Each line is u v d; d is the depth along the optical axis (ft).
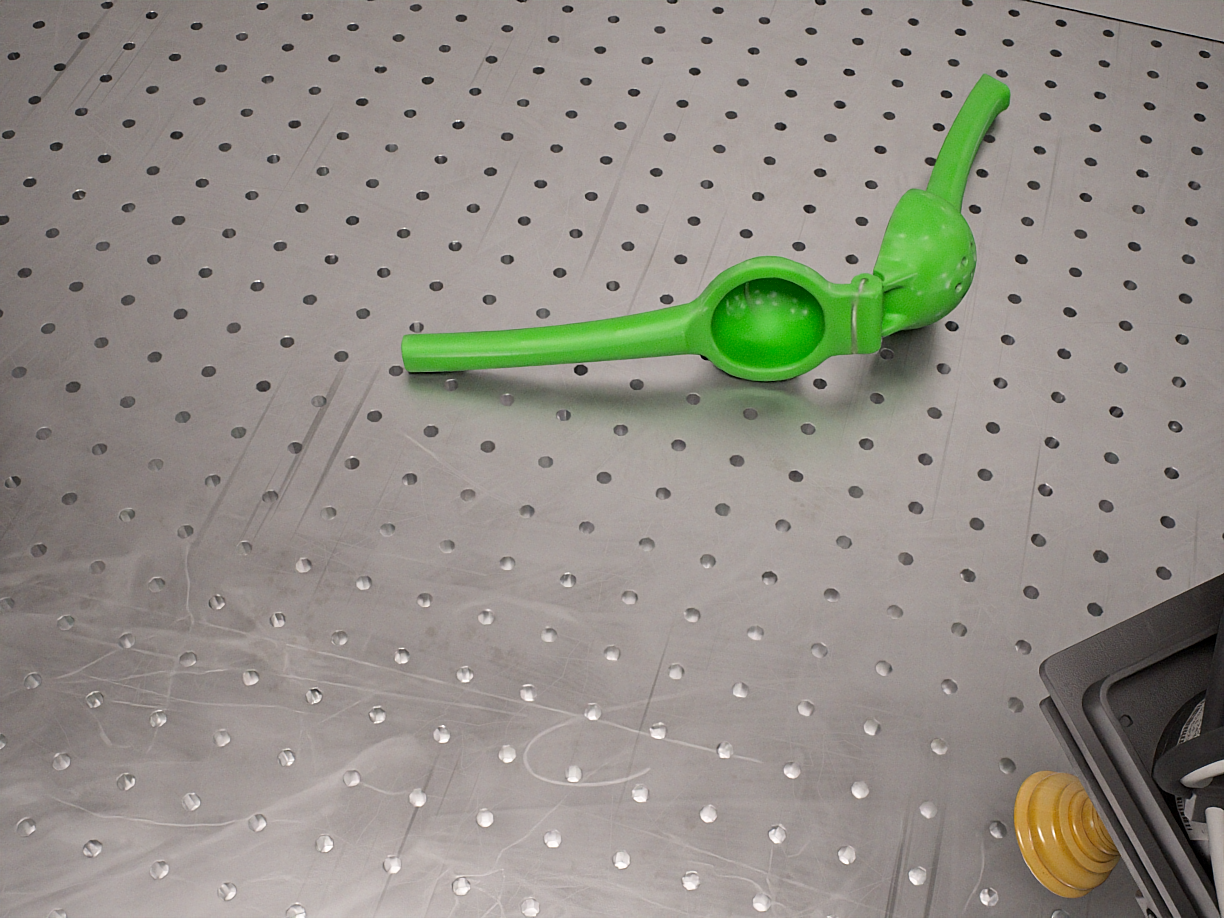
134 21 2.340
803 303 1.960
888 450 1.917
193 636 1.725
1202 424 1.962
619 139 2.230
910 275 1.876
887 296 1.905
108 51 2.298
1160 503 1.886
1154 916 1.203
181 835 1.588
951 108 2.298
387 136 2.214
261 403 1.921
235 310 2.009
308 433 1.897
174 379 1.938
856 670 1.733
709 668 1.727
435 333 1.934
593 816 1.618
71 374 1.936
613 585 1.786
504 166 2.187
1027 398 1.976
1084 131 2.280
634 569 1.800
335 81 2.279
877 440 1.926
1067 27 2.422
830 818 1.628
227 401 1.921
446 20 2.371
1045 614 1.786
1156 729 1.174
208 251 2.068
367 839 1.594
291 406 1.920
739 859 1.597
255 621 1.739
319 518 1.824
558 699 1.697
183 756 1.639
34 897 1.544
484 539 1.816
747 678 1.722
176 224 2.116
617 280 2.067
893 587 1.800
